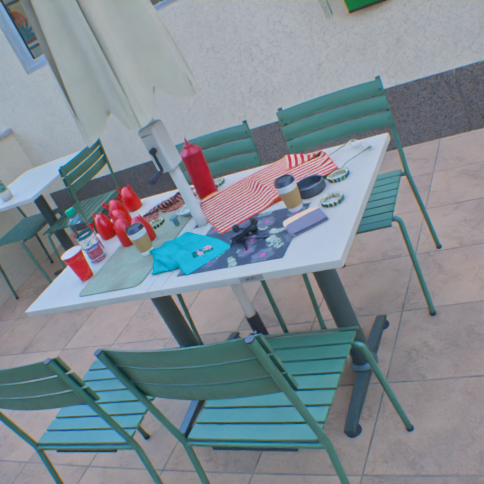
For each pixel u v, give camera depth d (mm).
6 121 4868
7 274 4660
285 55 3732
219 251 1836
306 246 1637
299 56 3704
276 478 2001
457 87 3457
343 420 2093
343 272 2891
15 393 1707
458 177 3174
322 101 2504
